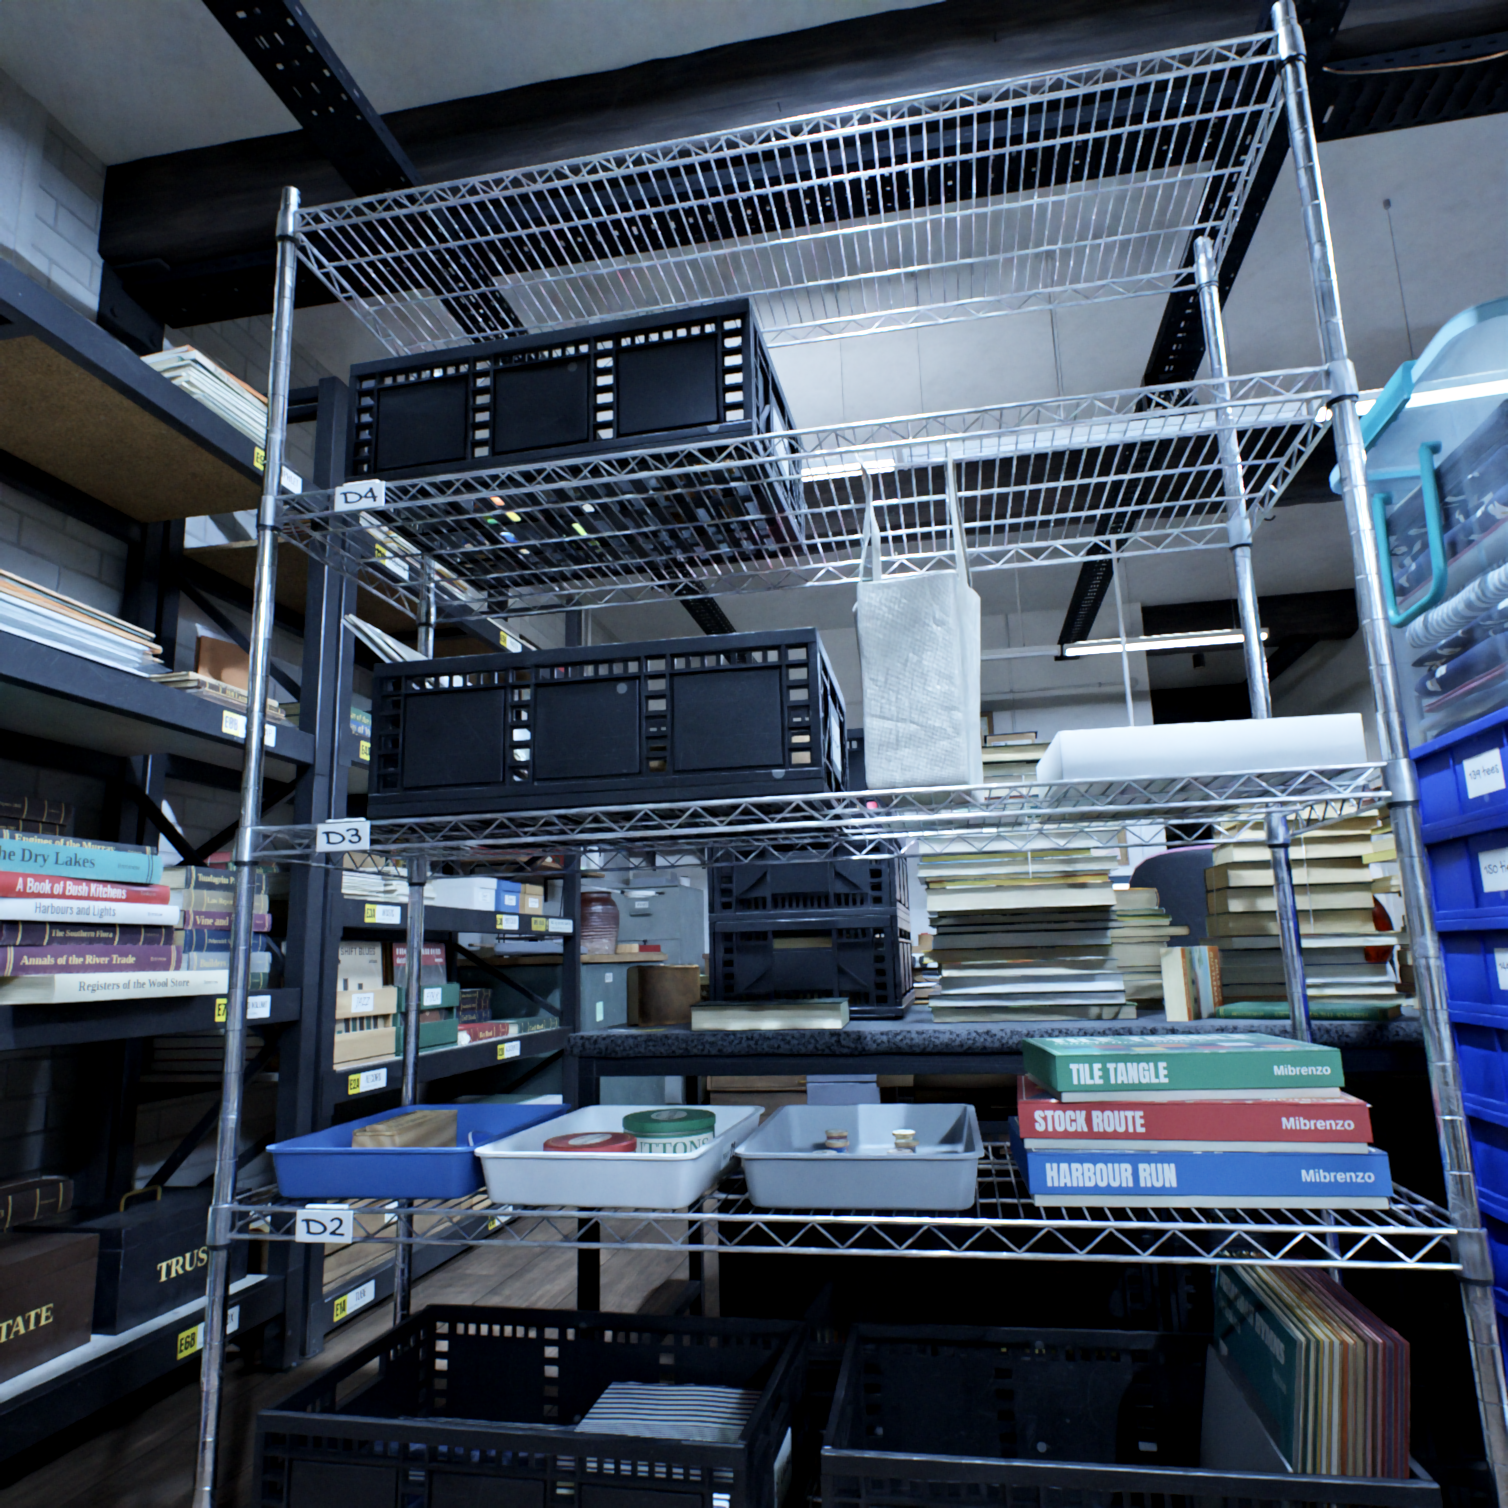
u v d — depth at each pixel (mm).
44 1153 2408
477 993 3988
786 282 3355
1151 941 1958
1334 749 1072
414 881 1682
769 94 2421
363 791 3465
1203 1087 1097
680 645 1253
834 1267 1795
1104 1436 1325
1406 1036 1483
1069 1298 1661
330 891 2530
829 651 6920
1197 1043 1196
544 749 1262
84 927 1793
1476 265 3369
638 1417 1312
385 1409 1398
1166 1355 1701
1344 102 2296
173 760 2791
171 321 2947
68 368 2030
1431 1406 1574
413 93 2587
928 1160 1082
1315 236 1160
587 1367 1466
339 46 2450
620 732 1248
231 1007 1246
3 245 2457
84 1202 2411
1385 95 2279
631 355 1343
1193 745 1096
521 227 2611
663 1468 1176
